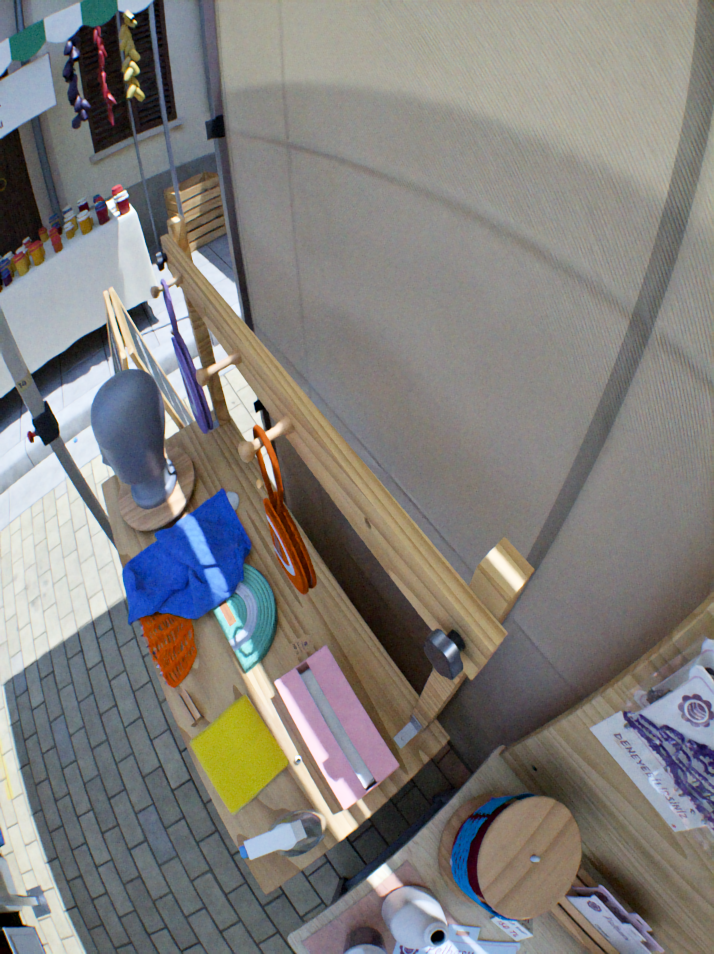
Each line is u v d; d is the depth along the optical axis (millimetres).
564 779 468
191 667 742
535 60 234
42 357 2159
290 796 608
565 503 434
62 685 1362
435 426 600
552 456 426
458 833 536
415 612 972
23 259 1810
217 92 705
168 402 1258
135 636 1540
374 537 395
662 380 275
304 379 962
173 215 3177
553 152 271
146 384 787
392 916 405
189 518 889
